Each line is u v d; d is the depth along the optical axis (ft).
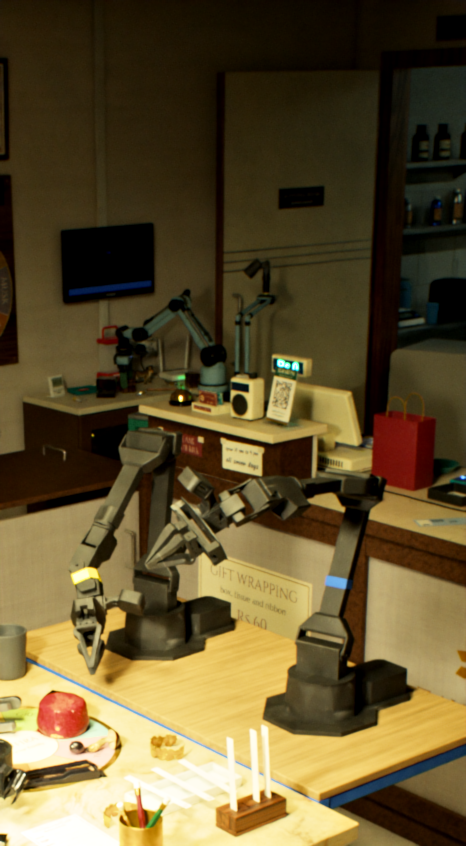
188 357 21.450
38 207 19.202
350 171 21.413
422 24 20.723
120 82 19.441
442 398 21.921
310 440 13.736
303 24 21.050
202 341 18.314
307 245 21.371
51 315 19.791
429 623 12.652
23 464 15.790
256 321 21.264
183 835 7.380
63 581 15.059
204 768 8.013
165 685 9.235
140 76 19.607
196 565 15.078
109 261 19.875
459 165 25.860
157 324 19.069
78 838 7.373
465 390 21.664
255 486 7.638
